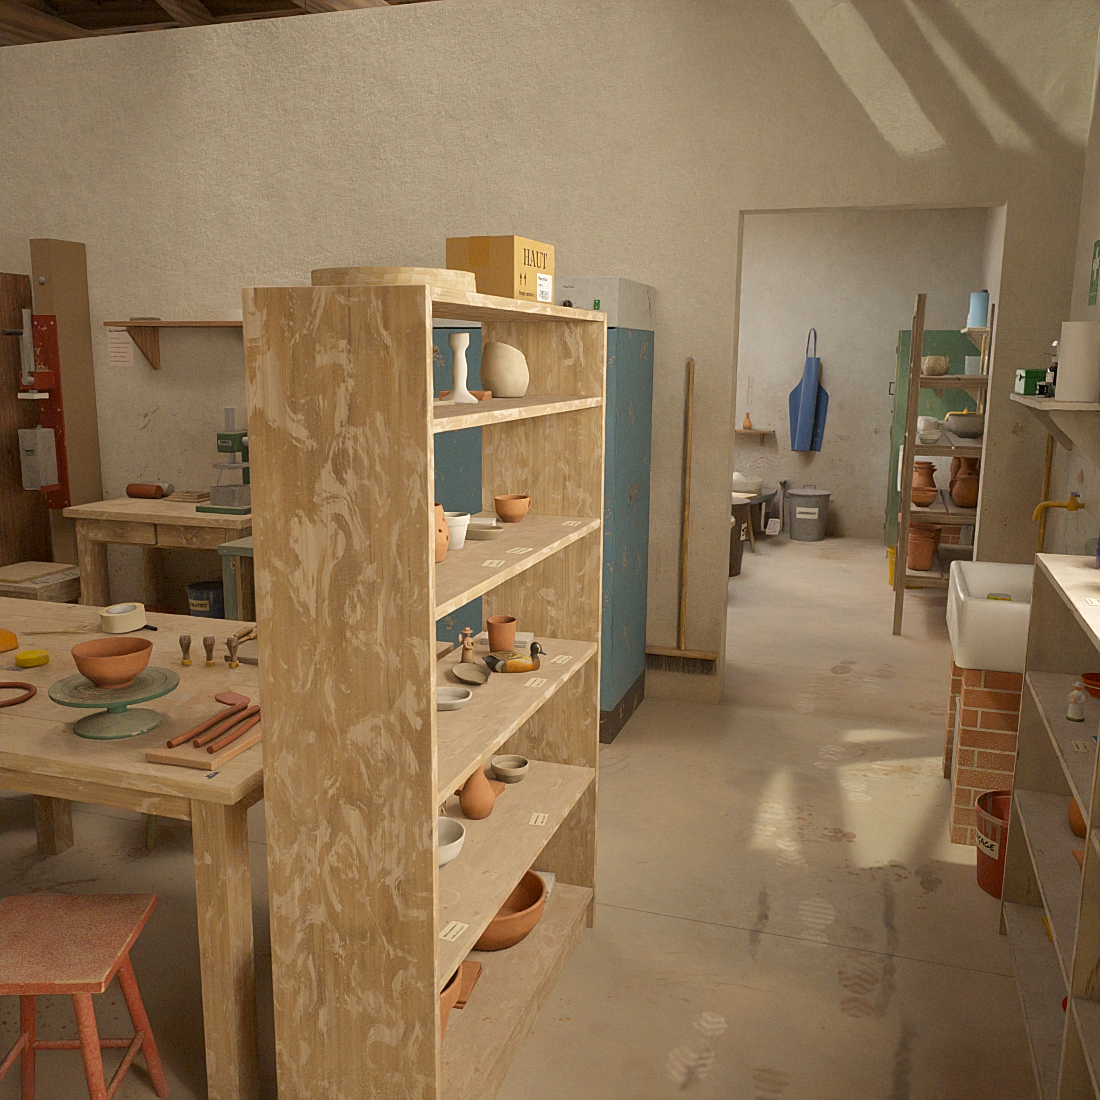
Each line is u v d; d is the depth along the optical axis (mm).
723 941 2731
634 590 4327
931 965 2632
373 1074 1822
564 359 2534
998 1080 2215
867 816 3482
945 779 3793
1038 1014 2280
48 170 5190
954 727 3755
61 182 5178
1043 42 3753
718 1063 2260
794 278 8667
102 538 4802
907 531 5637
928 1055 2292
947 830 3384
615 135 4287
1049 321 3905
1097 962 1797
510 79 4383
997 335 3969
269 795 1787
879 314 8508
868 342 8572
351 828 1745
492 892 2073
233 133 4833
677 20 4132
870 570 7501
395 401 1581
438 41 4452
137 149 5009
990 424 4031
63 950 1877
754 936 2756
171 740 1965
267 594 1716
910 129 3939
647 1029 2372
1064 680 2554
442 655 2697
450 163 4530
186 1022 2383
